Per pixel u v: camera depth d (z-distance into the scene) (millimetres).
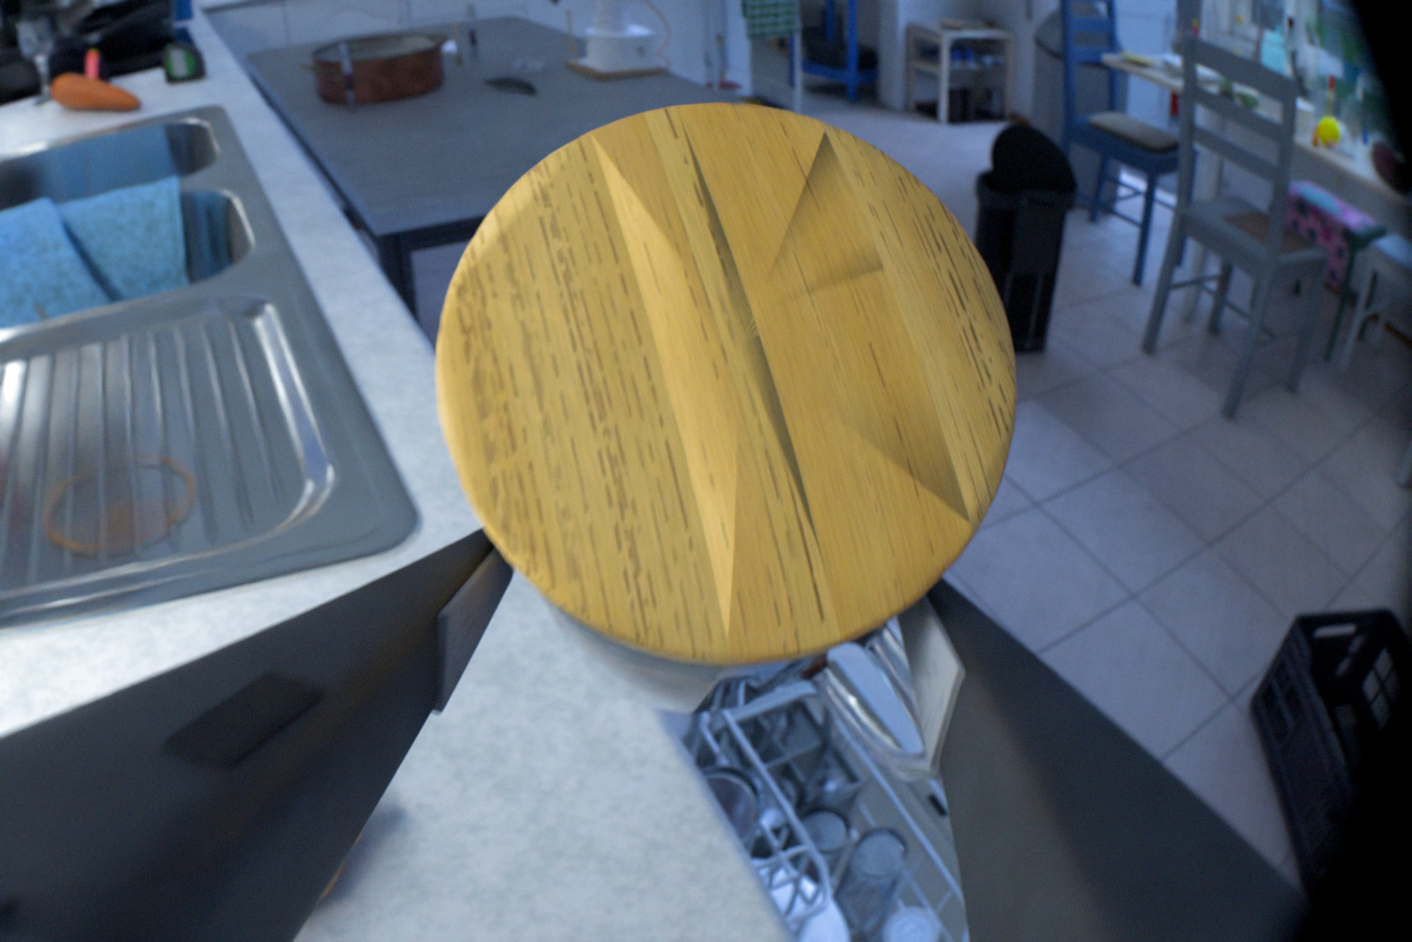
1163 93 3724
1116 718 1213
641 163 140
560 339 134
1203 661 1233
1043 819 62
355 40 2143
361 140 1737
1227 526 1487
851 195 128
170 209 1094
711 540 118
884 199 126
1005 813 69
